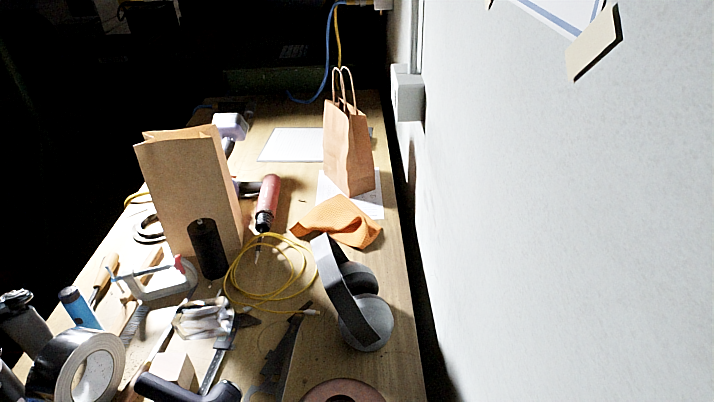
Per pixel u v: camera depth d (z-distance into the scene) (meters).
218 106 1.572
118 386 0.683
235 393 0.630
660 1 0.170
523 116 0.320
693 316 0.160
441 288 0.711
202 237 0.814
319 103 1.606
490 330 0.433
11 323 0.645
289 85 1.834
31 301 2.015
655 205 0.179
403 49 1.121
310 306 0.807
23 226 2.510
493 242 0.410
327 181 1.159
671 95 0.167
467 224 0.511
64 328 0.792
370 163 1.065
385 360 0.706
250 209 1.073
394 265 0.886
